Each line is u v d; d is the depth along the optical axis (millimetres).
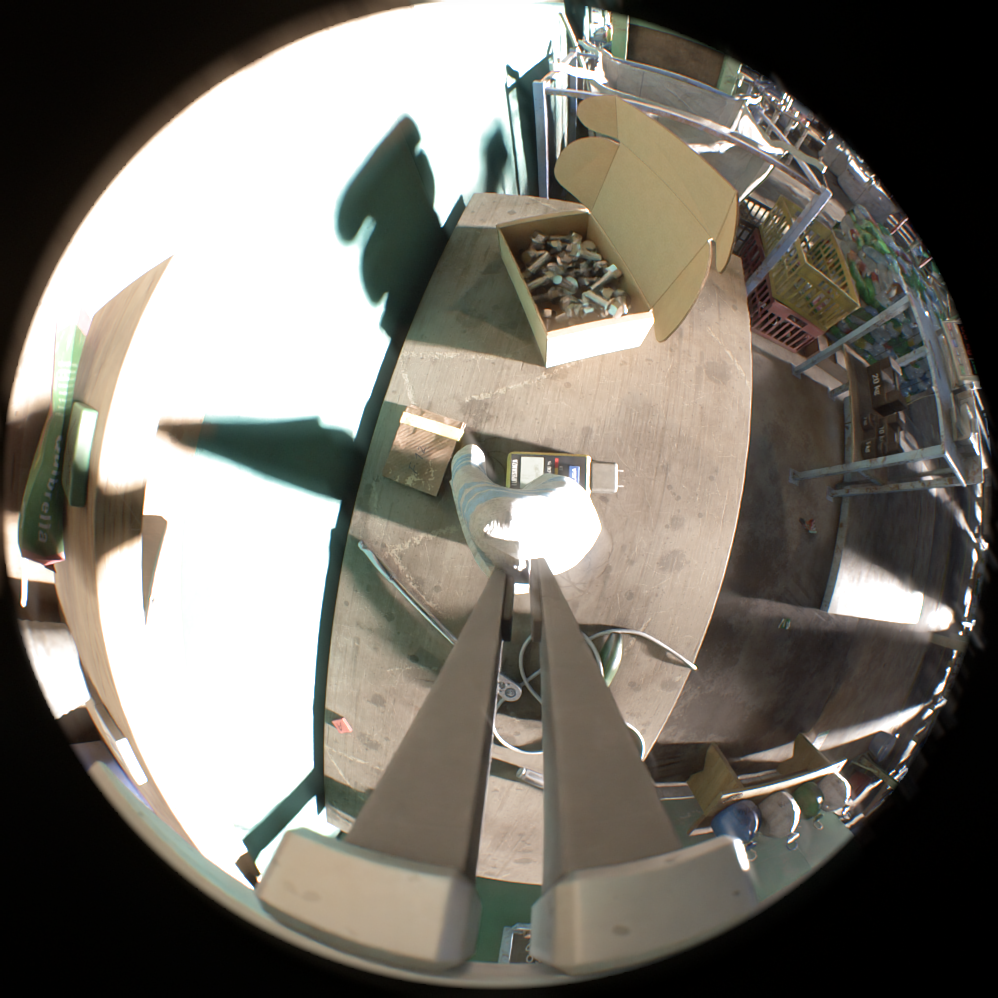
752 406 1250
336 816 508
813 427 1196
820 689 1082
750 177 505
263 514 355
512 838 462
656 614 468
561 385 503
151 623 169
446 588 507
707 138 434
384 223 384
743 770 1111
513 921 384
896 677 900
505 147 636
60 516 50
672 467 478
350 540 528
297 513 427
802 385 1212
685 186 217
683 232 273
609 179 330
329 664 523
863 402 769
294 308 304
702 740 1178
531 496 164
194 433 208
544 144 642
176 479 197
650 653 465
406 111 254
